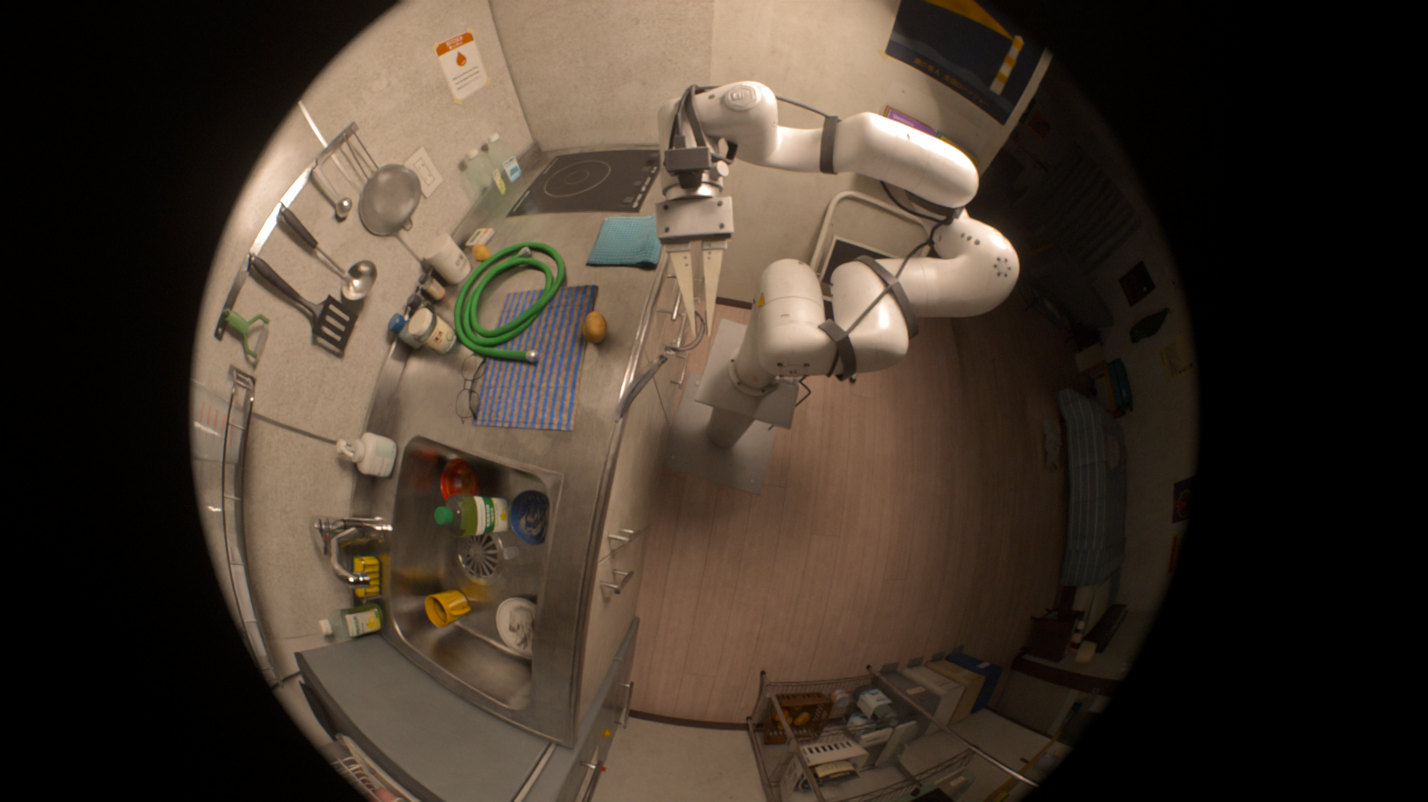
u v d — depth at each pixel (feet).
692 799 1.435
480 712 0.959
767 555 3.870
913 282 0.967
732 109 0.700
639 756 2.120
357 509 1.157
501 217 1.972
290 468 0.610
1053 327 5.457
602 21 0.899
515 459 1.434
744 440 4.261
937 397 4.547
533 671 1.109
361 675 0.534
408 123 0.730
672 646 3.485
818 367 1.166
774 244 3.424
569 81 1.491
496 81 1.174
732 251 3.704
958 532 3.867
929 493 4.077
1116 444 2.355
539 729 0.976
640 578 3.435
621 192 1.984
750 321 1.555
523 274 1.768
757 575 3.792
